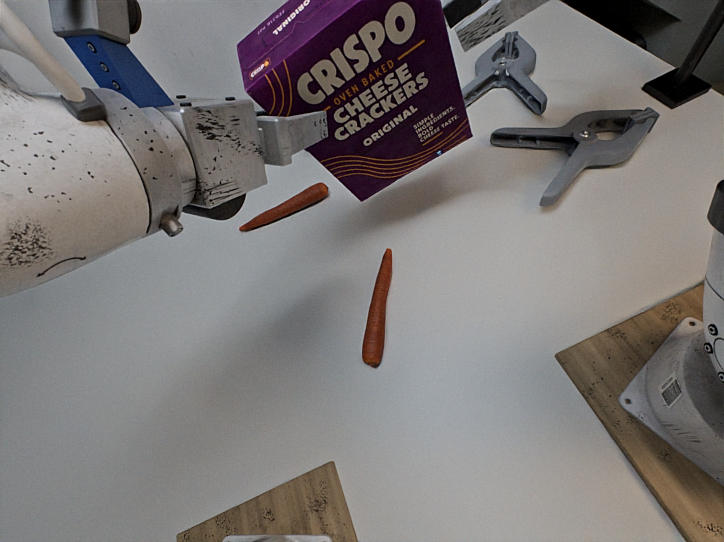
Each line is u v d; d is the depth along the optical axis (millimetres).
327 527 362
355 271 510
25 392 557
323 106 298
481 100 606
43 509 460
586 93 556
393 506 367
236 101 209
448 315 446
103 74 171
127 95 176
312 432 421
